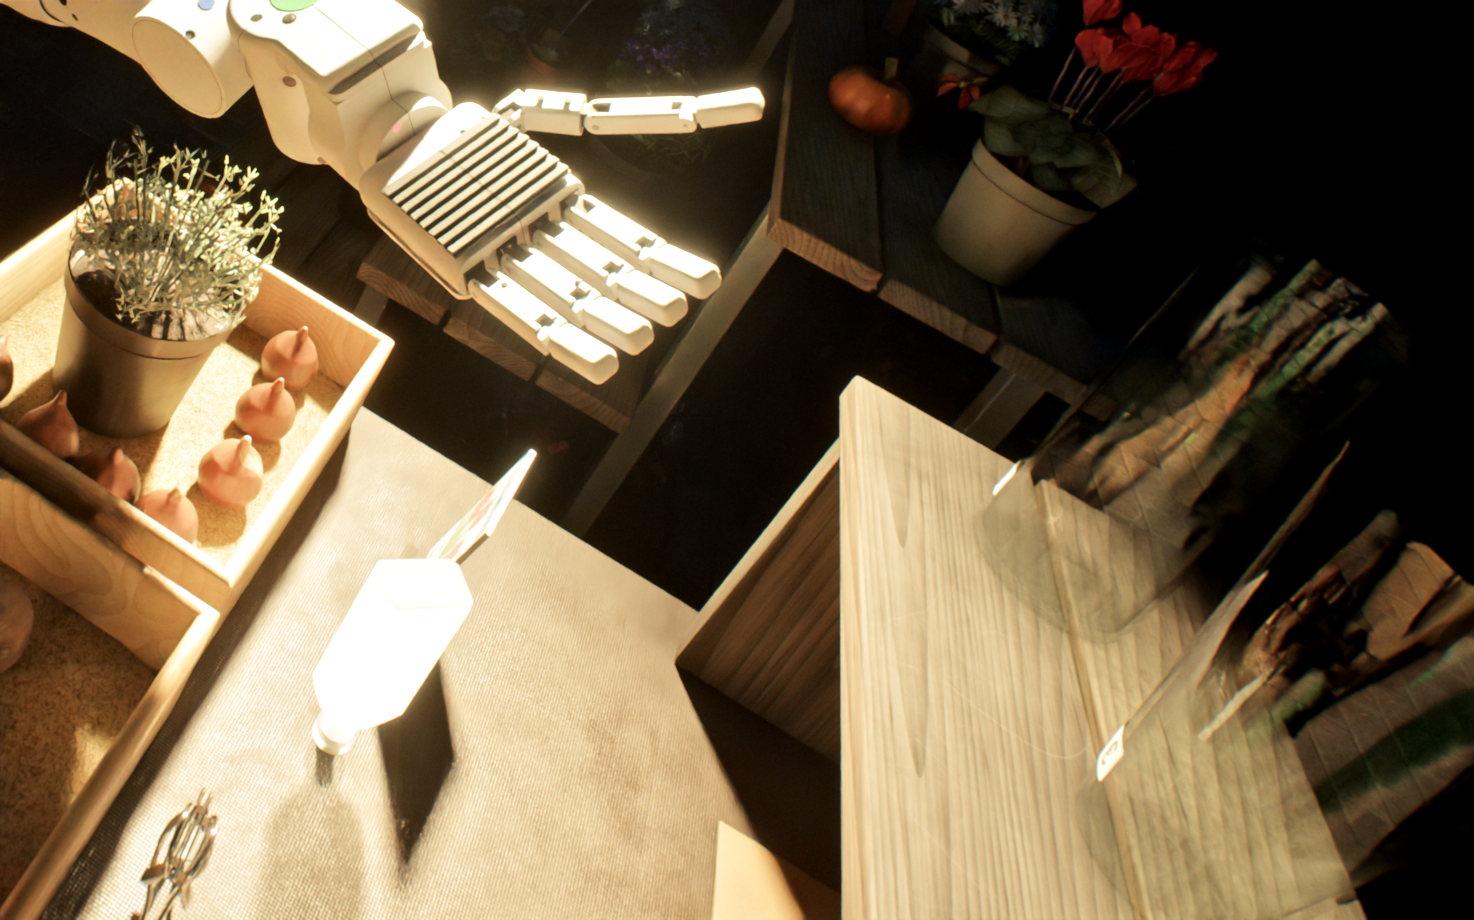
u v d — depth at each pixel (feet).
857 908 1.392
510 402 6.378
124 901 1.819
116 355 2.256
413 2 6.755
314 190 5.616
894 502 2.056
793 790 2.466
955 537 2.038
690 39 4.945
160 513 2.159
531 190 1.837
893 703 1.653
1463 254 20.336
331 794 2.085
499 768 2.252
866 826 1.468
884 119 4.021
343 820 2.054
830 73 4.548
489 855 2.100
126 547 2.095
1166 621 2.065
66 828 1.606
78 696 1.935
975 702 1.717
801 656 2.501
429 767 2.199
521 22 7.033
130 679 2.000
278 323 2.831
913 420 2.309
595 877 2.141
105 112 8.252
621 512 6.500
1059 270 3.730
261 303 2.830
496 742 2.296
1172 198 16.445
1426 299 17.026
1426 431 12.675
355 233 5.445
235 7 2.095
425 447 2.910
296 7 2.060
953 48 4.322
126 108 8.392
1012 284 3.471
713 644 2.571
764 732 2.565
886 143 4.117
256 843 1.966
